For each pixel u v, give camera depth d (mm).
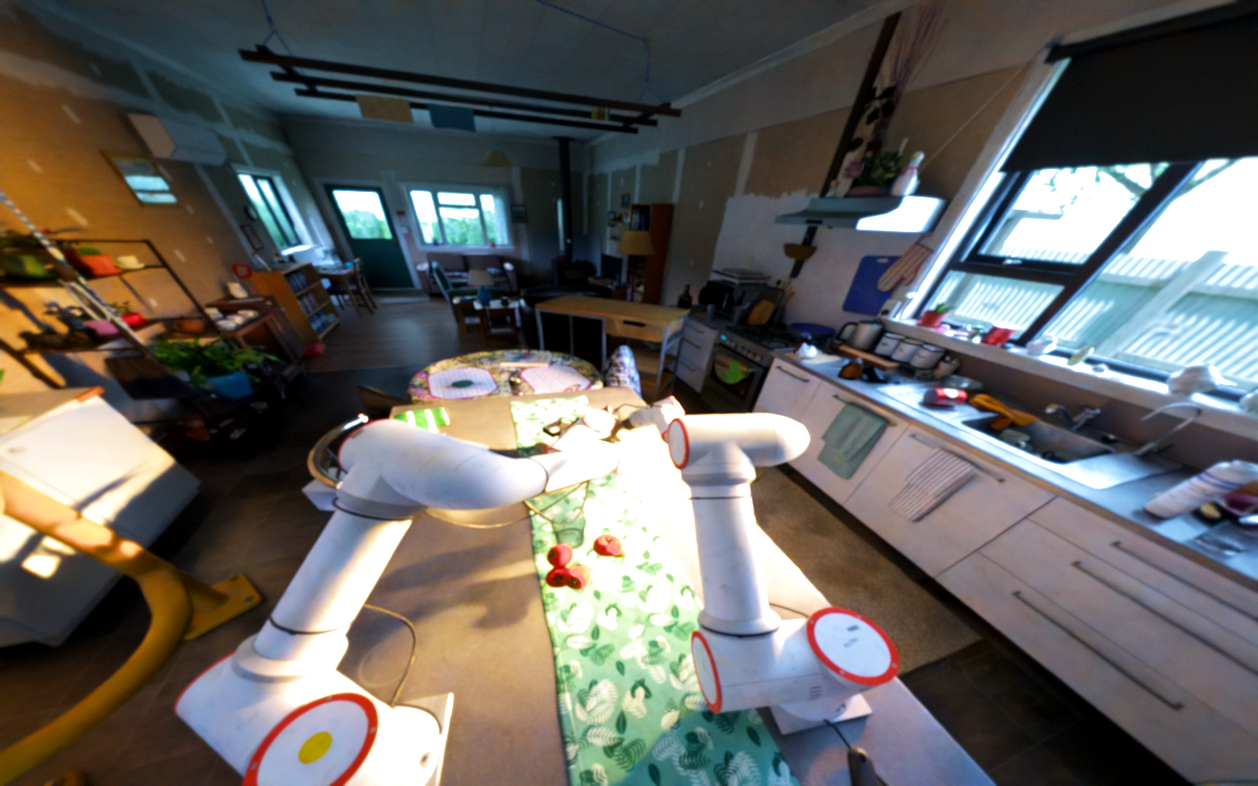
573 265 6819
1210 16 1060
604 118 2351
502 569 818
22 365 1751
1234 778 955
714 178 3348
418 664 643
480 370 2112
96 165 2327
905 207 1701
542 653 667
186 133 2861
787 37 2222
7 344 1681
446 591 766
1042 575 1238
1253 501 1039
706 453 565
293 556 1711
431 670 635
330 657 482
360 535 474
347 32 2443
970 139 1656
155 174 2758
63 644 1343
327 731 411
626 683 630
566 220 6514
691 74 2884
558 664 652
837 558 1829
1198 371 1221
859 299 2278
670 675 644
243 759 401
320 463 1090
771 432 580
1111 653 1121
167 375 1882
